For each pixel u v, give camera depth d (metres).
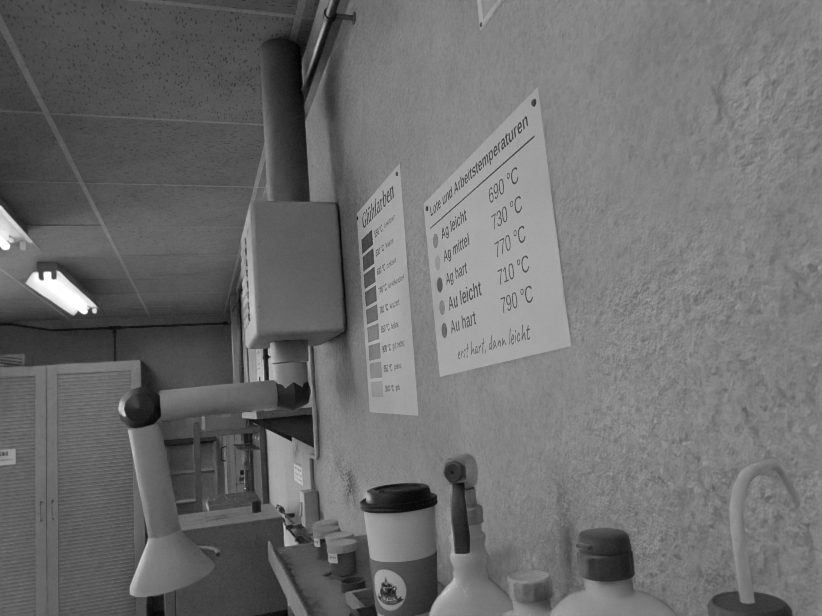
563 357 0.599
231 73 1.705
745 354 0.400
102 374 4.921
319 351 1.789
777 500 0.382
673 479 0.465
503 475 0.726
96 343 5.530
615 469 0.530
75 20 1.427
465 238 0.800
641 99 0.484
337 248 1.460
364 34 1.226
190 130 2.028
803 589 0.367
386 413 1.171
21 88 1.699
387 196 1.111
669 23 0.453
